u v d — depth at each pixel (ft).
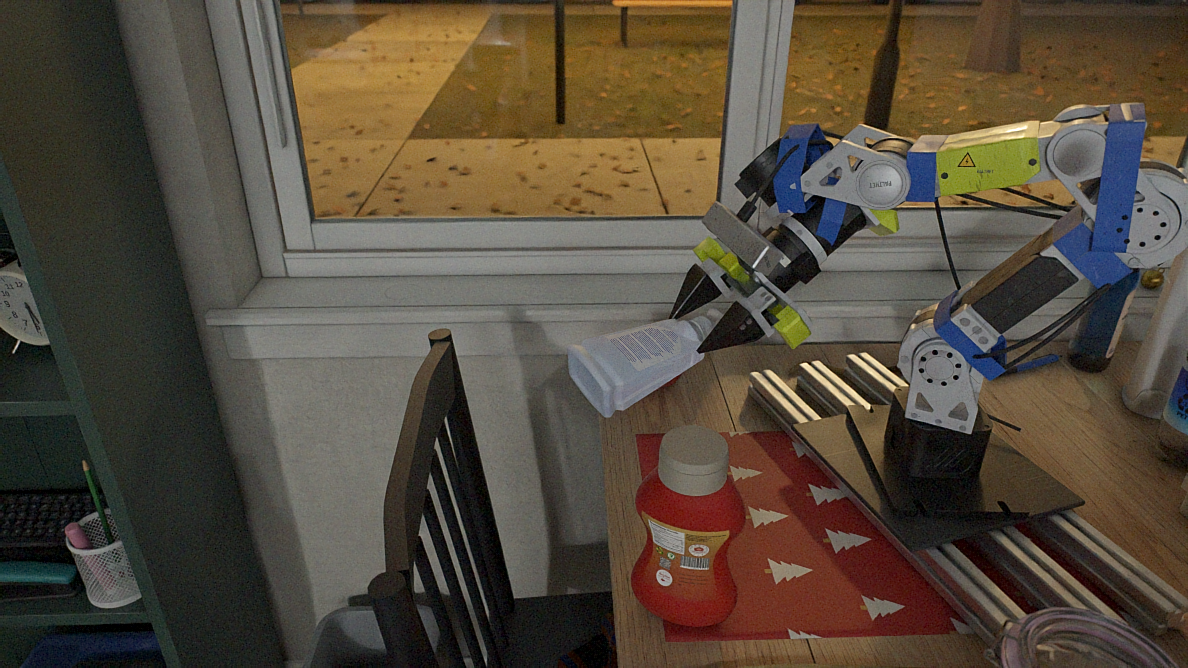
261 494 4.113
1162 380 3.059
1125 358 3.575
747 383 3.362
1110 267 2.099
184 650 3.440
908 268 4.018
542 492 4.182
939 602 2.291
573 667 3.222
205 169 3.308
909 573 2.391
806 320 2.342
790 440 2.996
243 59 3.418
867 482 2.590
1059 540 2.466
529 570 4.439
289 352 3.687
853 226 2.469
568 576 4.472
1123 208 2.006
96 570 3.260
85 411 2.791
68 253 2.672
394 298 3.703
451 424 2.996
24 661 4.084
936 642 2.165
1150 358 3.077
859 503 2.634
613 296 3.737
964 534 2.377
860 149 2.256
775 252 2.293
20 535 3.600
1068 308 3.695
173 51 3.085
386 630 1.797
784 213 2.511
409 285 3.834
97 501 3.321
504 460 4.074
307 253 3.849
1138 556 2.463
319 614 4.532
